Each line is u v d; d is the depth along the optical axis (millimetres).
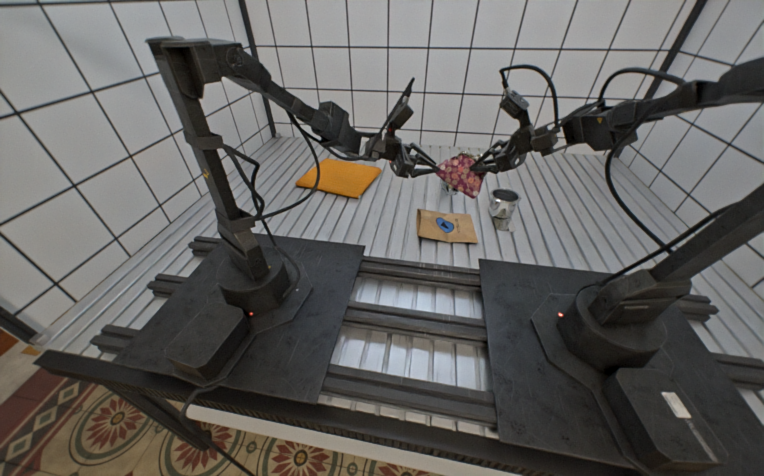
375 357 557
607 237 815
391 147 638
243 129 1194
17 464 1087
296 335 543
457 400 465
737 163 732
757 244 670
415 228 857
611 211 909
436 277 664
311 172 1103
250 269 516
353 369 499
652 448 364
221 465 1075
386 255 789
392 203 960
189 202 959
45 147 584
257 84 386
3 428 1177
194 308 593
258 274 535
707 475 379
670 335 532
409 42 1082
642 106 394
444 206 942
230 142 1124
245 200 987
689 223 845
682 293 407
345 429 468
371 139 613
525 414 437
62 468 1075
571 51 1013
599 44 988
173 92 361
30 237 576
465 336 553
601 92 469
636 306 428
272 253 595
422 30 1052
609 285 428
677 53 952
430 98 1193
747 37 741
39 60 561
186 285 640
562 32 985
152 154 812
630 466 388
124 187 746
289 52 1178
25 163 557
